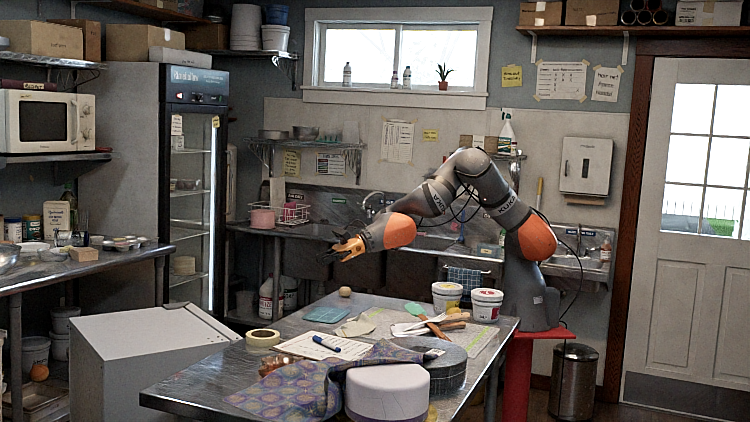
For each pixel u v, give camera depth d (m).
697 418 3.907
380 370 1.646
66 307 3.697
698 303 3.856
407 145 4.367
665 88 3.788
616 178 3.928
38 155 3.143
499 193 2.606
